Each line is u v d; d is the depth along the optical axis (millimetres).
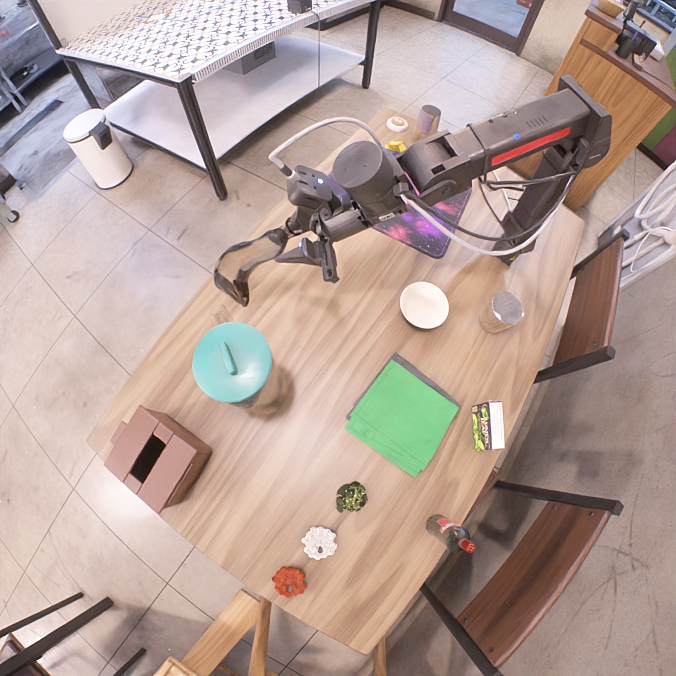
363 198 352
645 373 708
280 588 472
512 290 679
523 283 686
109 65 1013
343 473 554
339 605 479
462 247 707
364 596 485
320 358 617
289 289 658
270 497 536
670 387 588
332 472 554
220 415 577
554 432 1016
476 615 474
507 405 600
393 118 818
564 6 1718
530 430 1187
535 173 458
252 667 521
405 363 613
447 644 723
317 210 377
